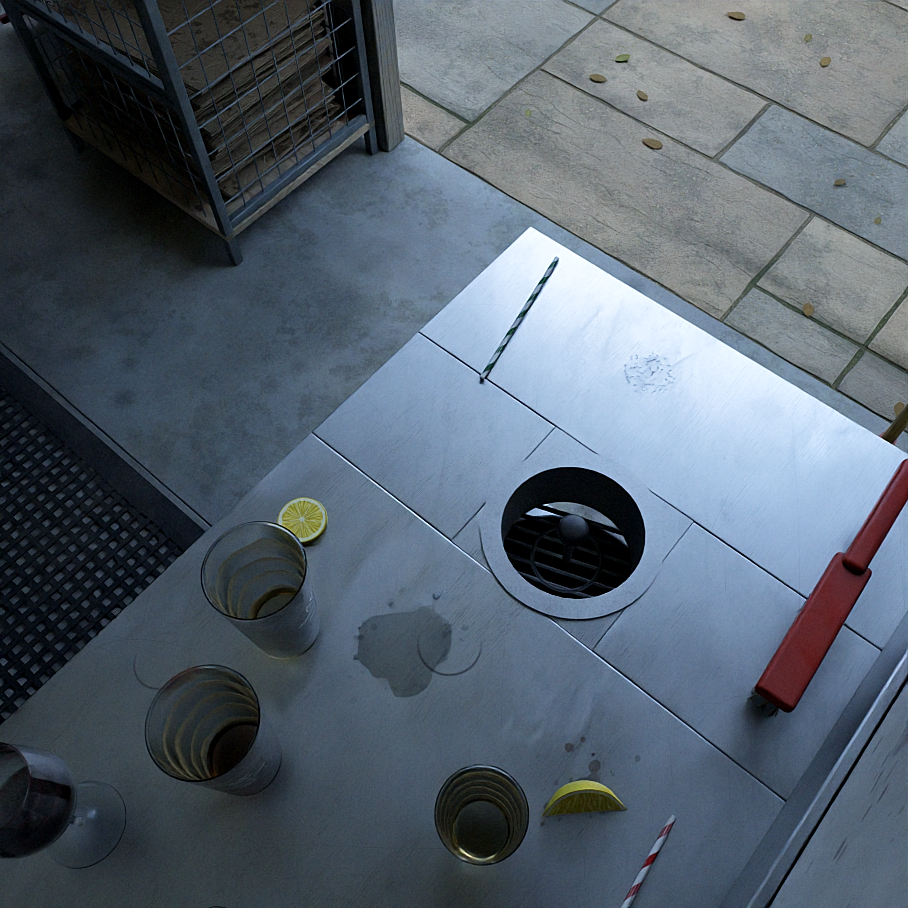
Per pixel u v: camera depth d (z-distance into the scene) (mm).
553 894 759
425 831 786
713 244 2281
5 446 2026
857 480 943
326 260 2280
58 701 848
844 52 2626
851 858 561
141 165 2303
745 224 2311
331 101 2405
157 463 2003
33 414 2066
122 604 1838
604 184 2390
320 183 2412
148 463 2004
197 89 1941
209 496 1960
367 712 837
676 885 761
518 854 775
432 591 893
